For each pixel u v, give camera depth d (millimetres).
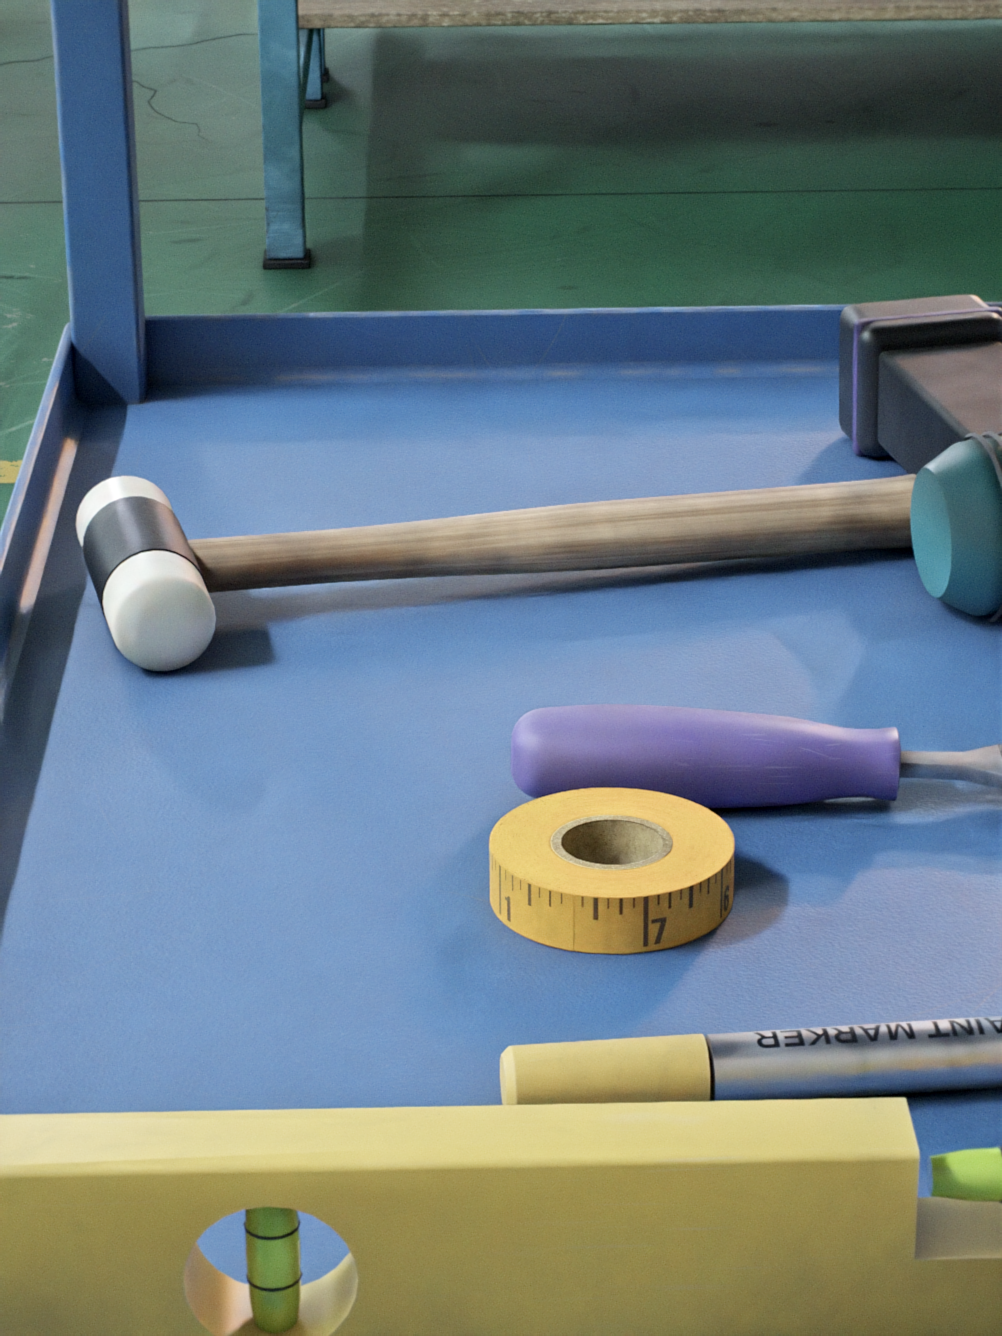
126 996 808
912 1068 755
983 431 1048
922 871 866
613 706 900
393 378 1233
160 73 3818
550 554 1036
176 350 1230
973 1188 653
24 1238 646
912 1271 653
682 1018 796
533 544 1034
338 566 1023
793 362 1237
